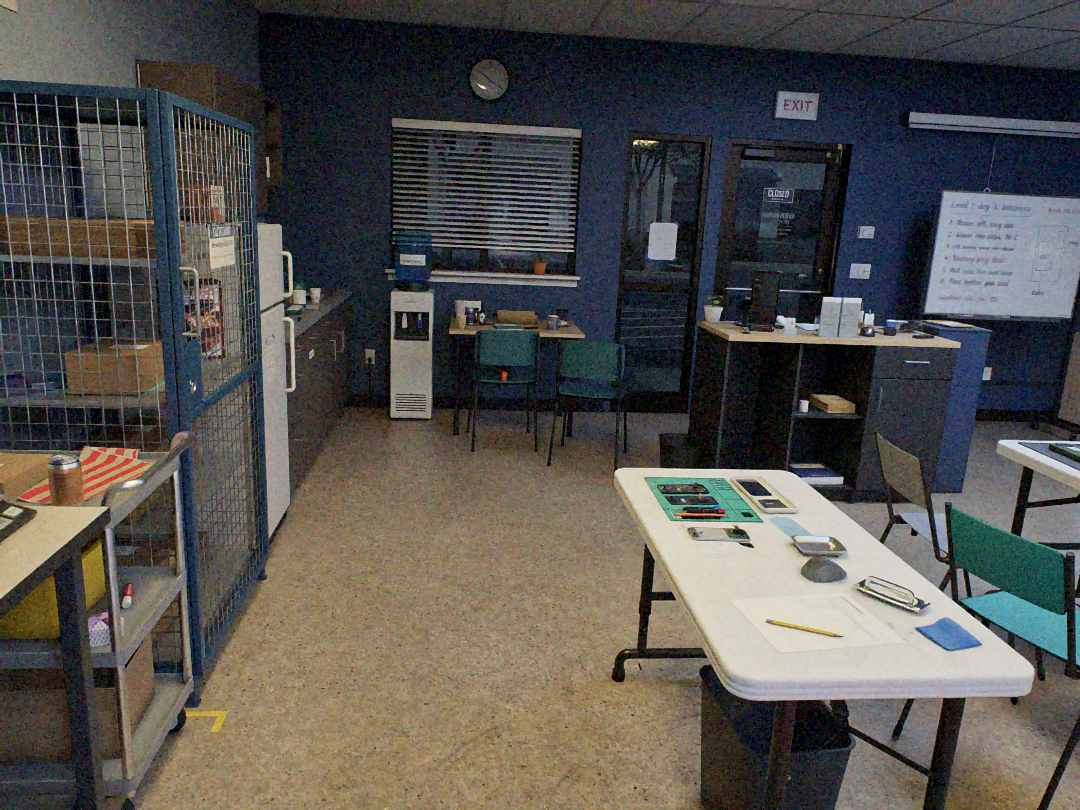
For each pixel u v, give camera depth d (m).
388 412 6.092
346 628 2.974
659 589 3.406
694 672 2.795
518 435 5.638
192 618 2.415
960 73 6.043
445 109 5.761
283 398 3.765
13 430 2.598
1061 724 2.598
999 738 2.510
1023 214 5.862
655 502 2.306
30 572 1.367
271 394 3.523
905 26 5.056
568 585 3.403
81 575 1.655
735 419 4.939
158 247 2.148
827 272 6.372
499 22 5.477
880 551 2.034
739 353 4.840
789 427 4.428
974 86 6.077
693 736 2.449
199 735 2.346
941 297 5.956
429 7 5.153
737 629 1.611
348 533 3.829
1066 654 2.135
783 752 1.531
